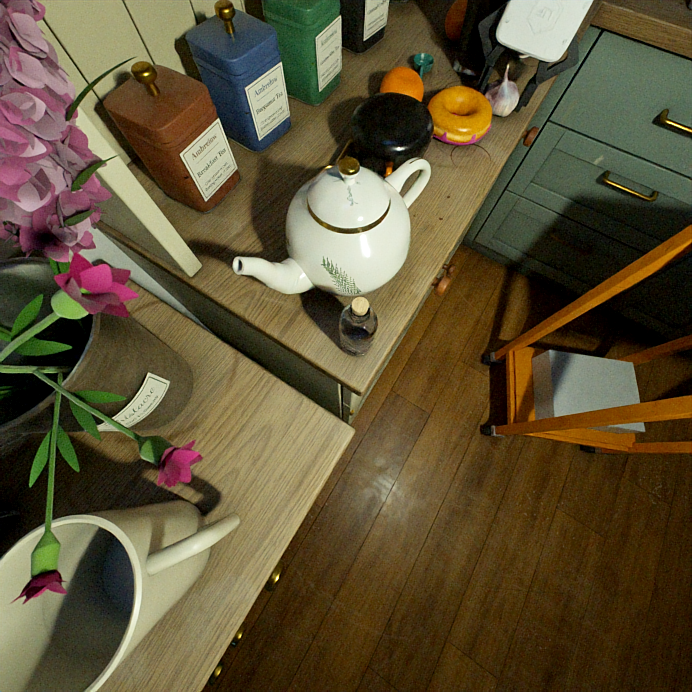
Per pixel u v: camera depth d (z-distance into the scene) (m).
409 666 0.946
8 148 0.143
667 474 1.159
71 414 0.219
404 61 0.562
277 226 0.424
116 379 0.237
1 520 0.304
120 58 0.386
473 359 1.304
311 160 0.469
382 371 1.152
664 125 0.766
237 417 0.361
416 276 0.400
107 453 0.344
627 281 0.651
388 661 0.949
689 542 1.081
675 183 0.844
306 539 1.059
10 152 0.142
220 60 0.364
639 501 1.124
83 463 0.340
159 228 0.315
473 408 1.231
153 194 0.439
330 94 0.523
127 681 0.277
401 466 1.148
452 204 0.445
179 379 0.335
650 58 0.693
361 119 0.413
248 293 0.386
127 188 0.268
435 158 0.477
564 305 1.406
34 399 0.272
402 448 1.171
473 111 0.471
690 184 0.828
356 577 1.024
